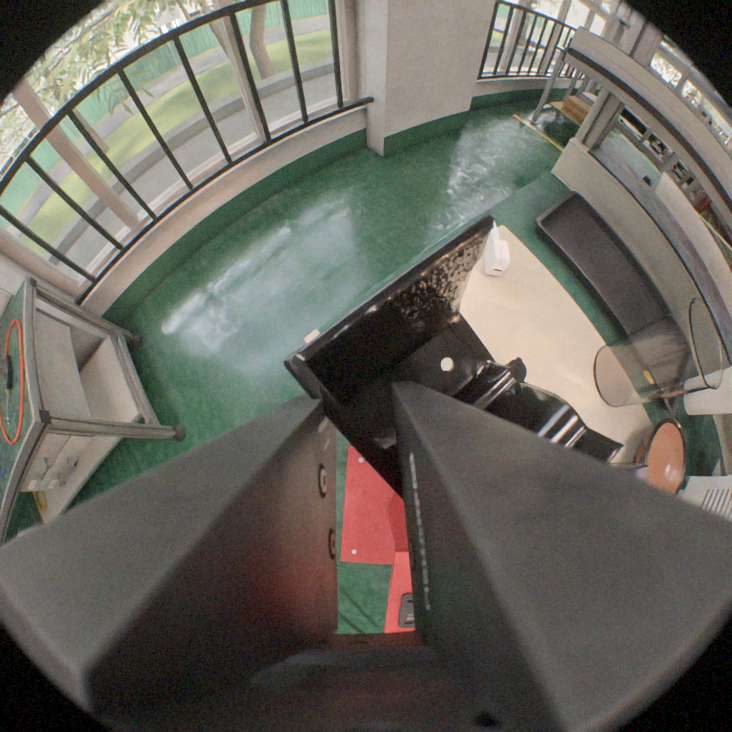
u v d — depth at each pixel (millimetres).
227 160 948
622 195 322
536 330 355
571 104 1306
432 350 167
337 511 1046
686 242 287
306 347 75
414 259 379
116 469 1070
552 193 415
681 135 81
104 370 976
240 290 1252
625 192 311
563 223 394
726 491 142
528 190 414
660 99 72
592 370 341
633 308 360
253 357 1182
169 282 1279
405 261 1267
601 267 376
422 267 71
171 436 1046
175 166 796
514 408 126
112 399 947
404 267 377
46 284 704
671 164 799
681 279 296
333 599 55
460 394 167
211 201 1131
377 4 503
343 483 1070
